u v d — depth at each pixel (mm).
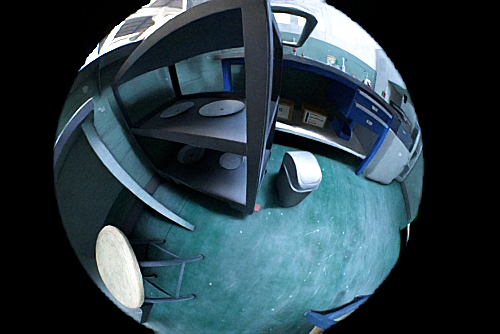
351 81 307
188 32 98
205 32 119
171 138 303
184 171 645
